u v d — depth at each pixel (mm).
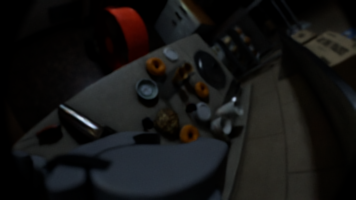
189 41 860
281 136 449
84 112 319
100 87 379
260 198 318
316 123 344
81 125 258
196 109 522
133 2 1716
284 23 1666
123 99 417
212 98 742
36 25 689
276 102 631
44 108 738
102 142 56
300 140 361
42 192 160
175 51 709
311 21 901
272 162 395
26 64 688
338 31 472
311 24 857
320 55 263
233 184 437
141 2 1797
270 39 1626
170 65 634
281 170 341
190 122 563
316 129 330
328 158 229
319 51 275
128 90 442
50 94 807
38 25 711
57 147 236
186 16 1586
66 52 1012
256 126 625
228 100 845
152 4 2112
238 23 1278
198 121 586
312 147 301
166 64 619
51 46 907
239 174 469
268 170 382
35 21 650
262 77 988
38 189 150
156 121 442
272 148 443
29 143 185
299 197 225
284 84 679
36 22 668
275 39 1444
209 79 801
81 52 1128
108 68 1245
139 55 970
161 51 636
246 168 468
